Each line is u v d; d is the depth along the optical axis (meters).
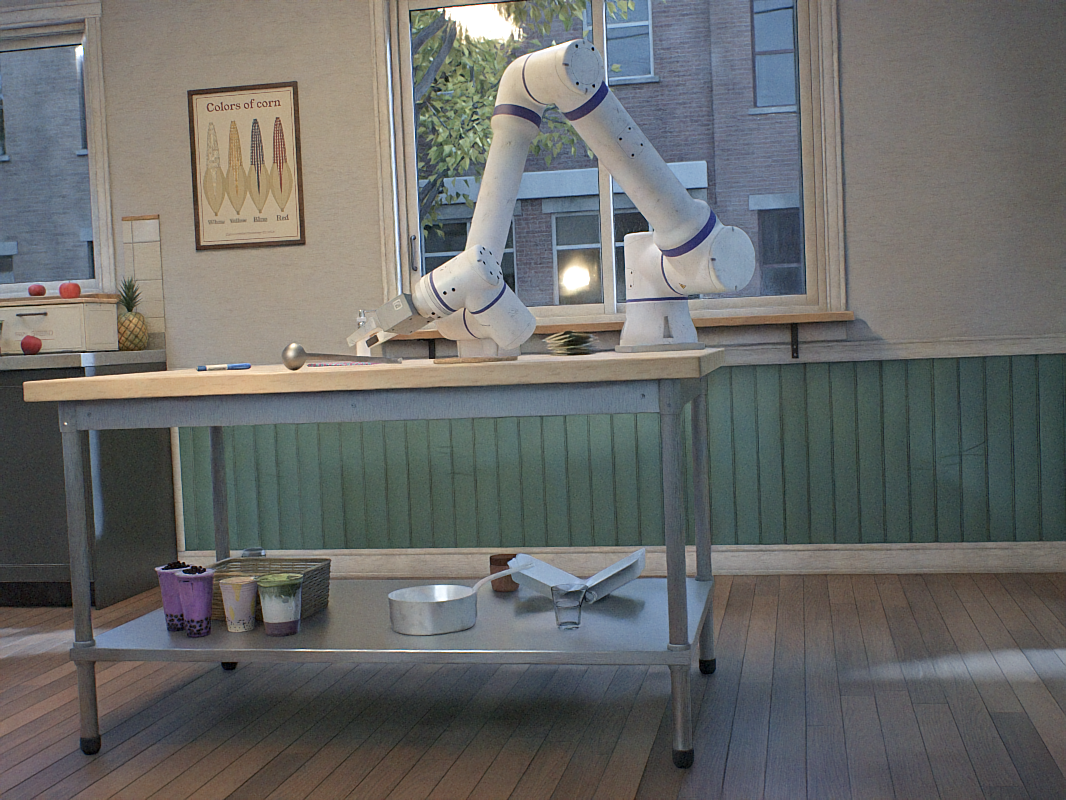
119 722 3.285
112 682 3.687
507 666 3.682
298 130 5.120
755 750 2.860
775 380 4.830
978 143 4.653
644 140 3.049
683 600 2.743
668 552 2.742
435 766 2.845
